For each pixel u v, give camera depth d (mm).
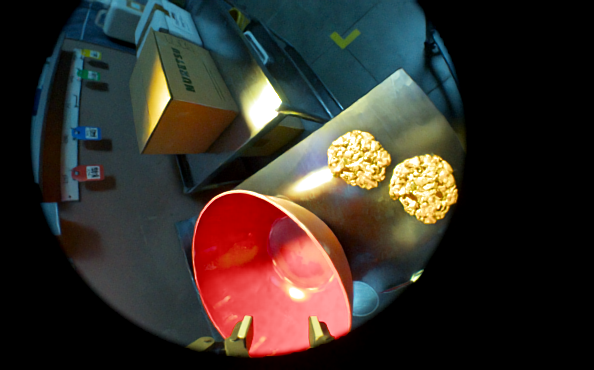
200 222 327
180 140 511
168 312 452
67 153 506
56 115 542
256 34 957
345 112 309
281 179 389
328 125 328
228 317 303
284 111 416
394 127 259
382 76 975
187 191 647
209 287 330
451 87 741
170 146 516
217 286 337
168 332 414
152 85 451
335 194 314
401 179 240
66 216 428
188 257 550
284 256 369
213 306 312
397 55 920
